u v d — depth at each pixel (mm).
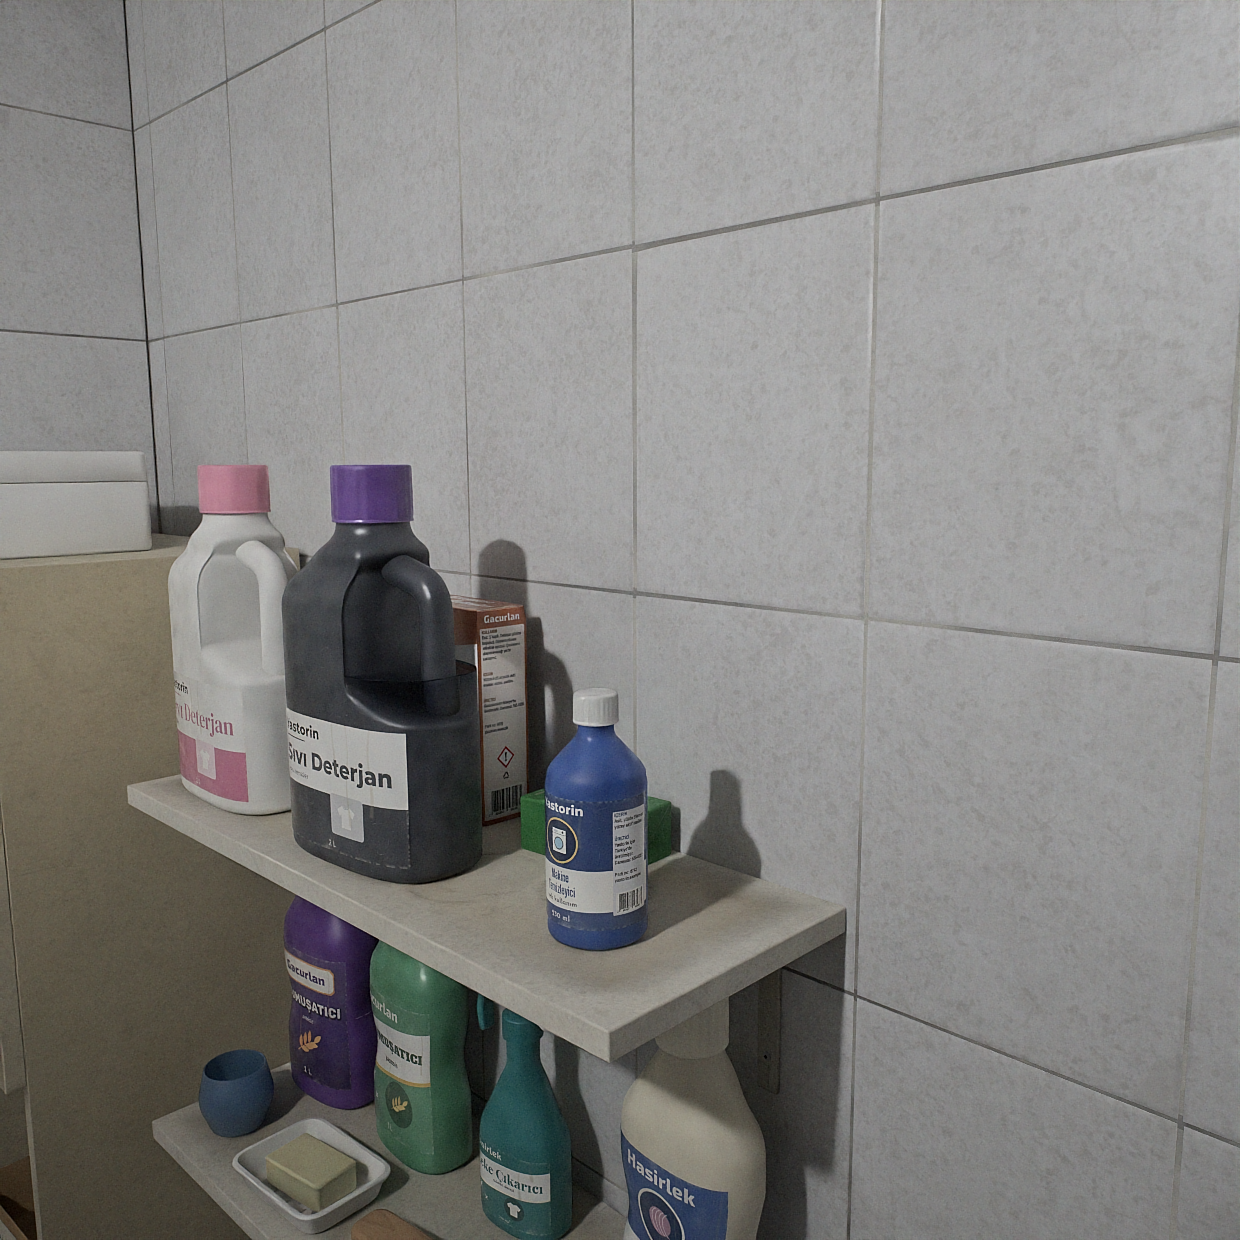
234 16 1131
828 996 729
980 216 597
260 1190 900
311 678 770
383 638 764
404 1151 958
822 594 697
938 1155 683
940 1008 670
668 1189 720
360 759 745
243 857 831
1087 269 561
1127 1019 589
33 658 960
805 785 724
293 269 1104
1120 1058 594
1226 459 526
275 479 1177
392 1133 969
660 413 778
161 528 1399
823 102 658
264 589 878
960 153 602
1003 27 578
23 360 1268
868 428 662
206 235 1226
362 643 752
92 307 1316
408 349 982
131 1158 1070
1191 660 547
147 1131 1079
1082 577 580
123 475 1077
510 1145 862
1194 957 562
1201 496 535
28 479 1016
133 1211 1077
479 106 878
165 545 1177
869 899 698
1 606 938
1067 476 580
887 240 638
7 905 966
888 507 657
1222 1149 562
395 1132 964
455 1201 919
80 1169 1035
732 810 771
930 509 638
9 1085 982
